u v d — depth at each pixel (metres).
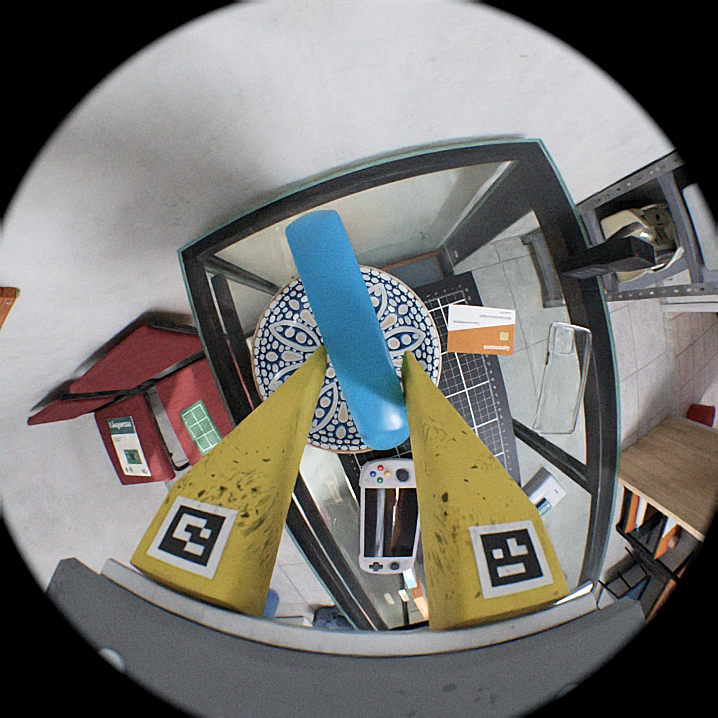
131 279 0.333
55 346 0.347
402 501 0.305
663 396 1.196
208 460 0.059
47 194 0.100
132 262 0.293
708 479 0.567
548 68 0.126
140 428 0.875
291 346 0.295
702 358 1.122
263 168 0.248
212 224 0.316
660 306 1.110
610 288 0.695
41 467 0.597
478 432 0.306
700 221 0.255
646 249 0.149
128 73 0.062
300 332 0.293
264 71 0.119
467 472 0.061
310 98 0.166
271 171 0.259
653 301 1.116
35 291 0.186
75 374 0.570
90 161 0.109
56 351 0.367
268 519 0.054
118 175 0.145
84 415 0.934
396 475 0.302
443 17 0.085
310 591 1.488
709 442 0.719
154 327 0.469
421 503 0.072
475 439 0.073
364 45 0.115
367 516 0.310
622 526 1.322
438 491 0.059
